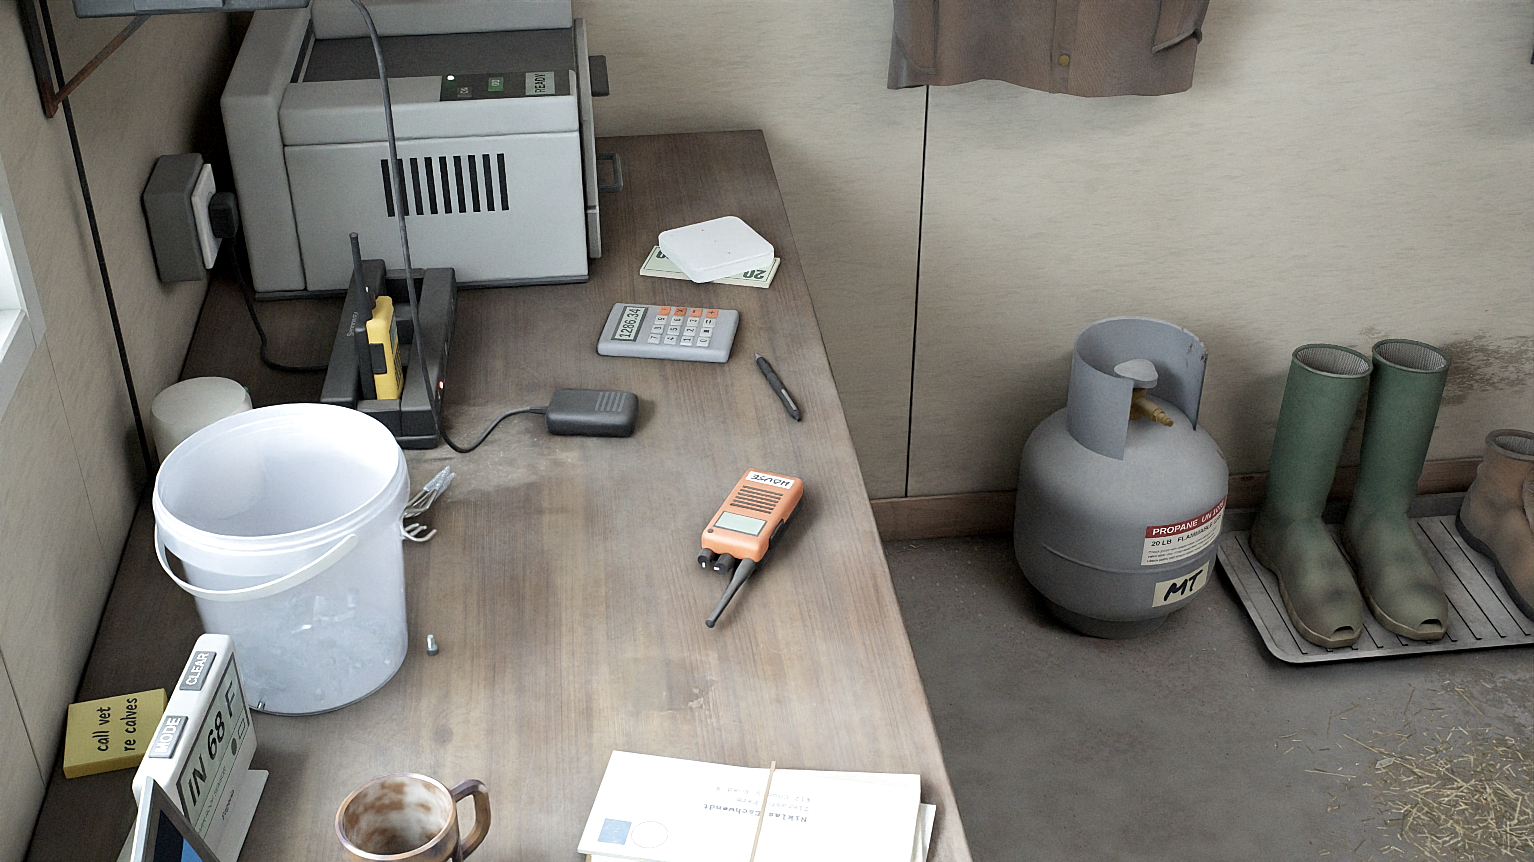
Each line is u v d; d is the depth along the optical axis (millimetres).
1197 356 2479
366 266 1897
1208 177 2527
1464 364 2770
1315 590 2591
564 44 2126
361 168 1889
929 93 2402
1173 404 2564
